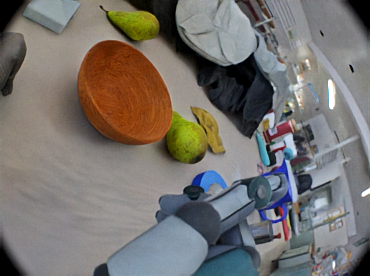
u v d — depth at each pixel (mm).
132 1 368
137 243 65
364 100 2372
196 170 335
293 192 1559
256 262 70
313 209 1876
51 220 118
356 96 2722
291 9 3298
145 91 241
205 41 433
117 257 60
